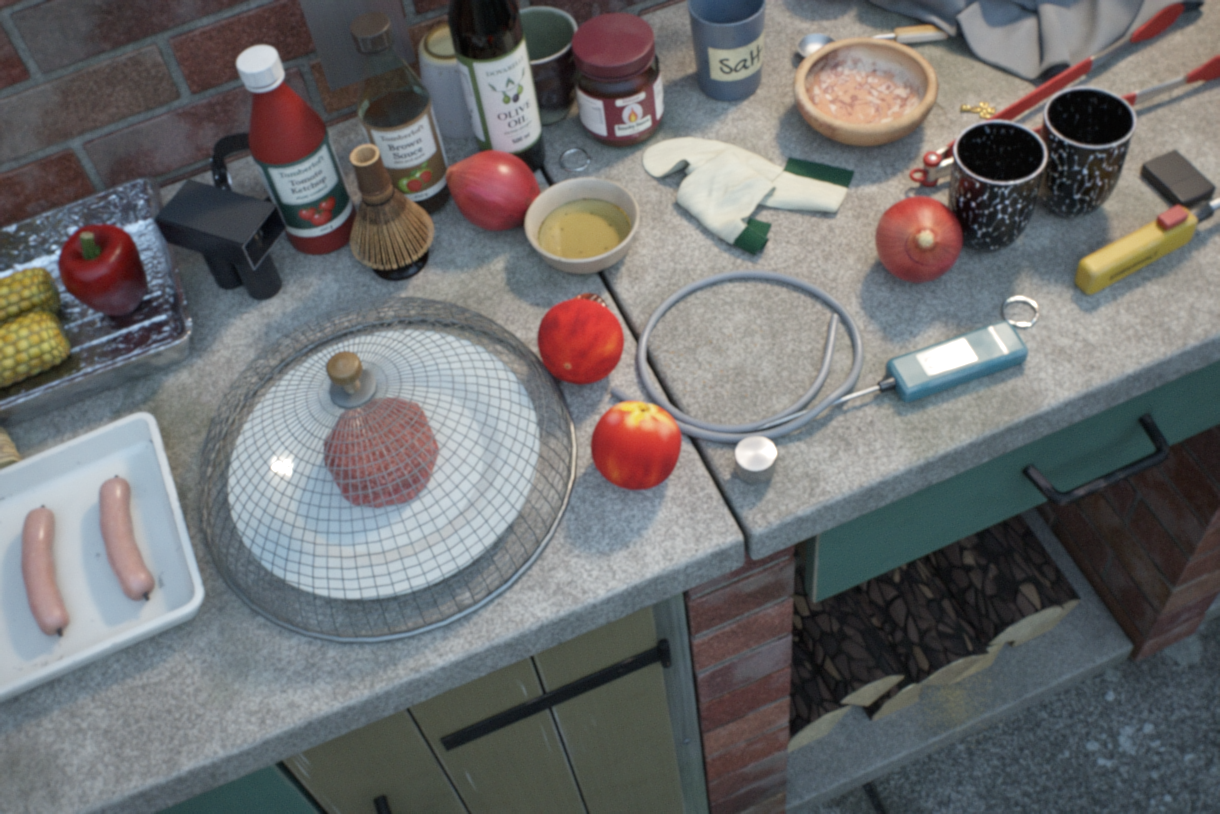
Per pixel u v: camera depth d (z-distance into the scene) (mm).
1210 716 1735
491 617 938
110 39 1116
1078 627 1778
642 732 1209
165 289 1163
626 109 1162
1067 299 1049
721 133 1205
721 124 1212
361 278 1148
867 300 1071
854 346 1039
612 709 1143
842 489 969
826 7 1296
